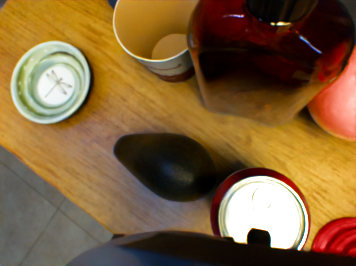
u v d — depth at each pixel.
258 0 0.112
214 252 0.054
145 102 0.331
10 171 1.389
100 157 0.330
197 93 0.324
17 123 0.352
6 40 0.373
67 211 1.316
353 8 0.308
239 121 0.312
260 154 0.304
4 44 0.372
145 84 0.335
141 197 0.316
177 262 0.061
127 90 0.337
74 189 0.329
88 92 0.344
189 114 0.322
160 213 0.310
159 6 0.287
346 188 0.286
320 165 0.293
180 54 0.236
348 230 0.263
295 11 0.112
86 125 0.338
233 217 0.186
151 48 0.329
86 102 0.343
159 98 0.330
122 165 0.325
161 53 0.331
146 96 0.332
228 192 0.185
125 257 0.065
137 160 0.266
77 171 0.332
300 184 0.293
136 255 0.065
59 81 0.343
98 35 0.353
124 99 0.336
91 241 1.279
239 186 0.190
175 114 0.324
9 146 0.350
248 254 0.050
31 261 1.307
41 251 1.307
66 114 0.318
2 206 1.369
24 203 1.354
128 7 0.264
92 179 0.327
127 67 0.341
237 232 0.184
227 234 0.186
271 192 0.180
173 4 0.284
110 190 0.322
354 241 0.251
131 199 0.317
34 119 0.324
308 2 0.110
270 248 0.051
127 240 0.074
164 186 0.247
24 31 0.371
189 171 0.244
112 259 0.065
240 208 0.186
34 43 0.366
